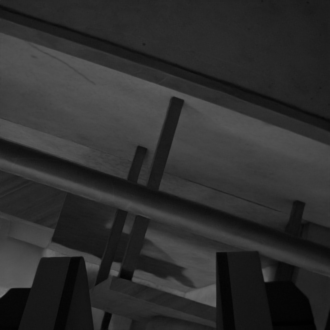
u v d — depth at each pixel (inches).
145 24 17.91
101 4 17.88
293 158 84.63
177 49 17.86
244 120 78.55
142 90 79.24
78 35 17.48
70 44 17.56
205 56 17.92
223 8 18.36
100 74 78.46
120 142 98.08
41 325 3.76
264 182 95.94
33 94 90.33
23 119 100.87
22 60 80.98
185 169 100.77
